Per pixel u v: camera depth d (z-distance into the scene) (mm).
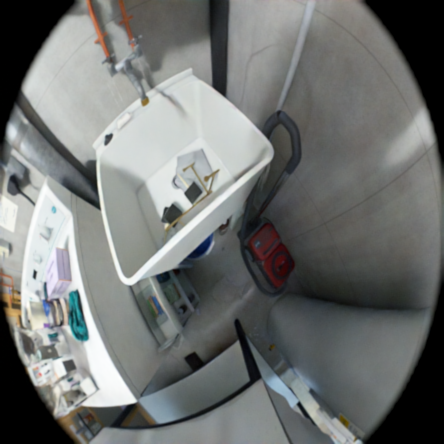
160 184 687
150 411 565
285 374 871
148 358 314
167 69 408
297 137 330
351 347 217
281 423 132
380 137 144
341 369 200
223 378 712
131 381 193
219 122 529
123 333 287
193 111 593
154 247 593
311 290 952
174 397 646
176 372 892
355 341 215
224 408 277
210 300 1066
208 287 1090
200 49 409
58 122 160
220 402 330
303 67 263
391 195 165
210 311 1045
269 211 1052
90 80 191
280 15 165
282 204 847
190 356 947
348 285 506
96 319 215
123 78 302
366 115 161
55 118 137
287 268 937
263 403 219
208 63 498
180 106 525
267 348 957
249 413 211
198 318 1029
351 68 120
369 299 346
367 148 210
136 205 617
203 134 723
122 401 145
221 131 556
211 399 657
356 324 263
